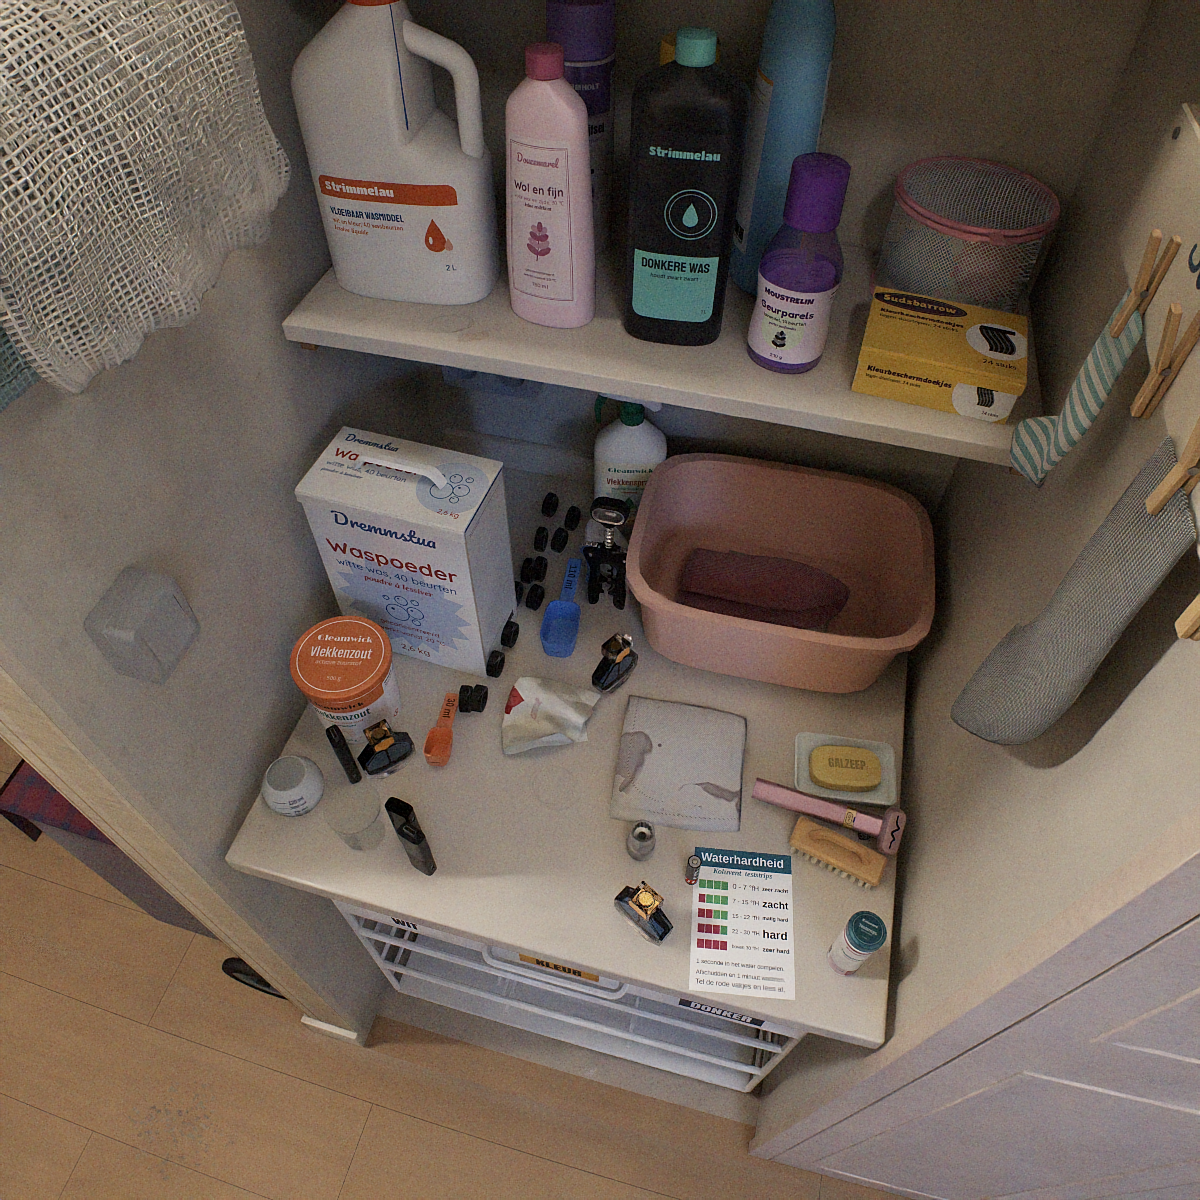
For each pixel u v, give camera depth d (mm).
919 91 783
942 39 745
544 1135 1496
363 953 1482
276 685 997
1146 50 673
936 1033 682
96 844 1186
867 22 751
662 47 742
